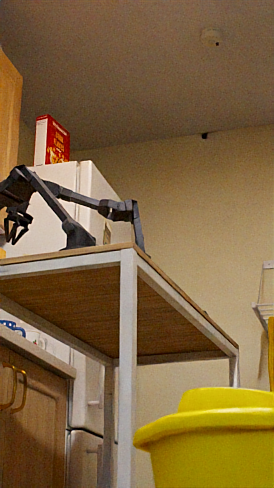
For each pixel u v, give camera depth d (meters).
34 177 2.252
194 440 0.884
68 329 2.426
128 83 3.840
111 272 1.939
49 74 3.773
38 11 3.334
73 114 4.114
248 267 3.944
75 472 2.753
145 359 2.724
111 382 2.738
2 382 2.358
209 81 3.817
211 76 3.777
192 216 4.131
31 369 2.568
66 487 2.756
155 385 3.873
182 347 2.622
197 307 2.227
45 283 2.021
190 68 3.717
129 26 3.425
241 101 3.981
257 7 3.296
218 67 3.707
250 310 3.864
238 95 3.930
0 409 2.323
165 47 3.565
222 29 3.438
